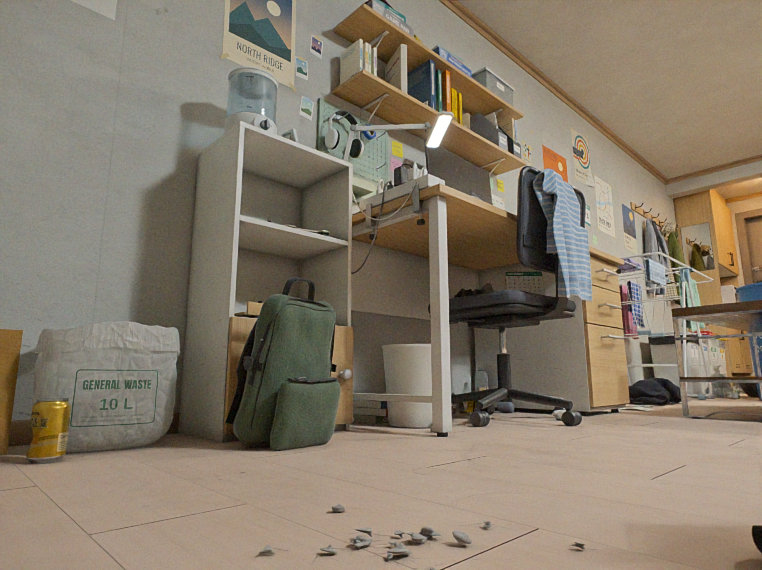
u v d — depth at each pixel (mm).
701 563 433
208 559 443
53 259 1282
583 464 918
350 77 2018
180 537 504
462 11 2839
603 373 2098
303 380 1114
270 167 1657
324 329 1222
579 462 940
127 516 579
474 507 618
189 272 1530
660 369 4012
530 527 536
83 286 1322
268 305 1130
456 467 889
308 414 1120
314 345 1198
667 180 5298
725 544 482
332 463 931
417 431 1468
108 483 758
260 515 583
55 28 1359
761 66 3367
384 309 1997
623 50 3200
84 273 1328
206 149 1544
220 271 1352
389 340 2098
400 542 488
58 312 1274
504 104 2671
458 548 471
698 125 4159
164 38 1576
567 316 1866
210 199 1469
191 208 1562
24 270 1236
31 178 1272
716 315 1925
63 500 654
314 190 1793
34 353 1227
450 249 2076
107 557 448
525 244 1634
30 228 1256
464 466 899
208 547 474
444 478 793
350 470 861
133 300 1405
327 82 2048
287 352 1135
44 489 718
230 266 1309
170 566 427
